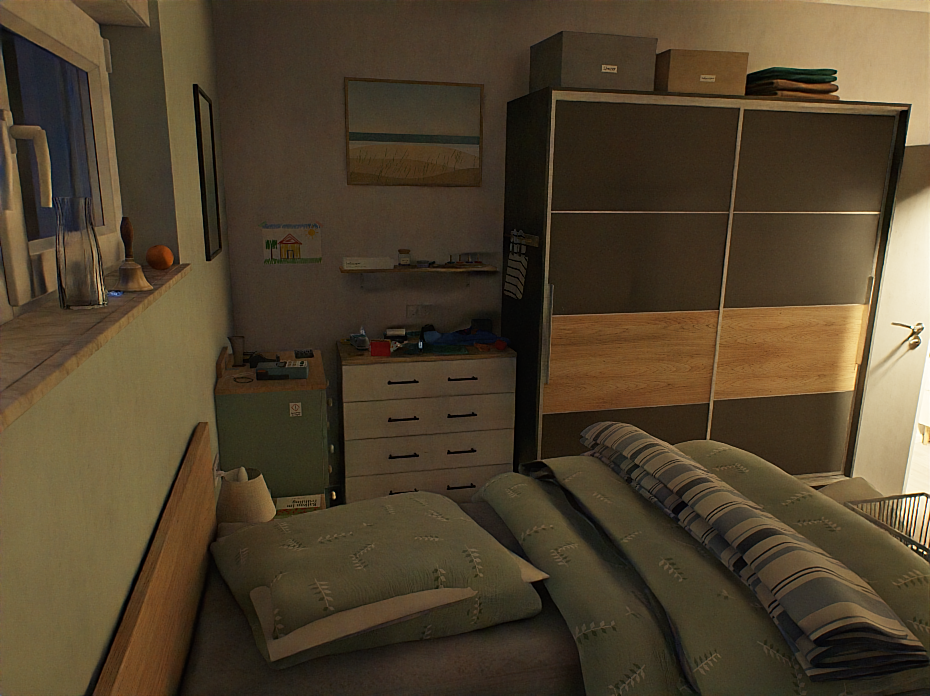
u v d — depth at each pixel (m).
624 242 3.375
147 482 1.468
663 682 1.555
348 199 3.630
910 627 1.646
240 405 2.682
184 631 1.596
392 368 3.421
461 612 1.657
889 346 3.878
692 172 3.373
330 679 1.511
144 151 1.924
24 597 0.809
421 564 1.690
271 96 3.426
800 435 3.954
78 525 1.012
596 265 3.369
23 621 0.803
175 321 1.894
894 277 3.826
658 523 2.028
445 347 3.610
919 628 1.646
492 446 3.652
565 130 3.175
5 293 1.158
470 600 1.666
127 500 1.296
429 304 3.859
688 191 3.392
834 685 1.553
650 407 3.631
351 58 3.472
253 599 1.671
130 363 1.367
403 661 1.571
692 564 1.754
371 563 1.696
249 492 2.311
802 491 2.168
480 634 1.680
